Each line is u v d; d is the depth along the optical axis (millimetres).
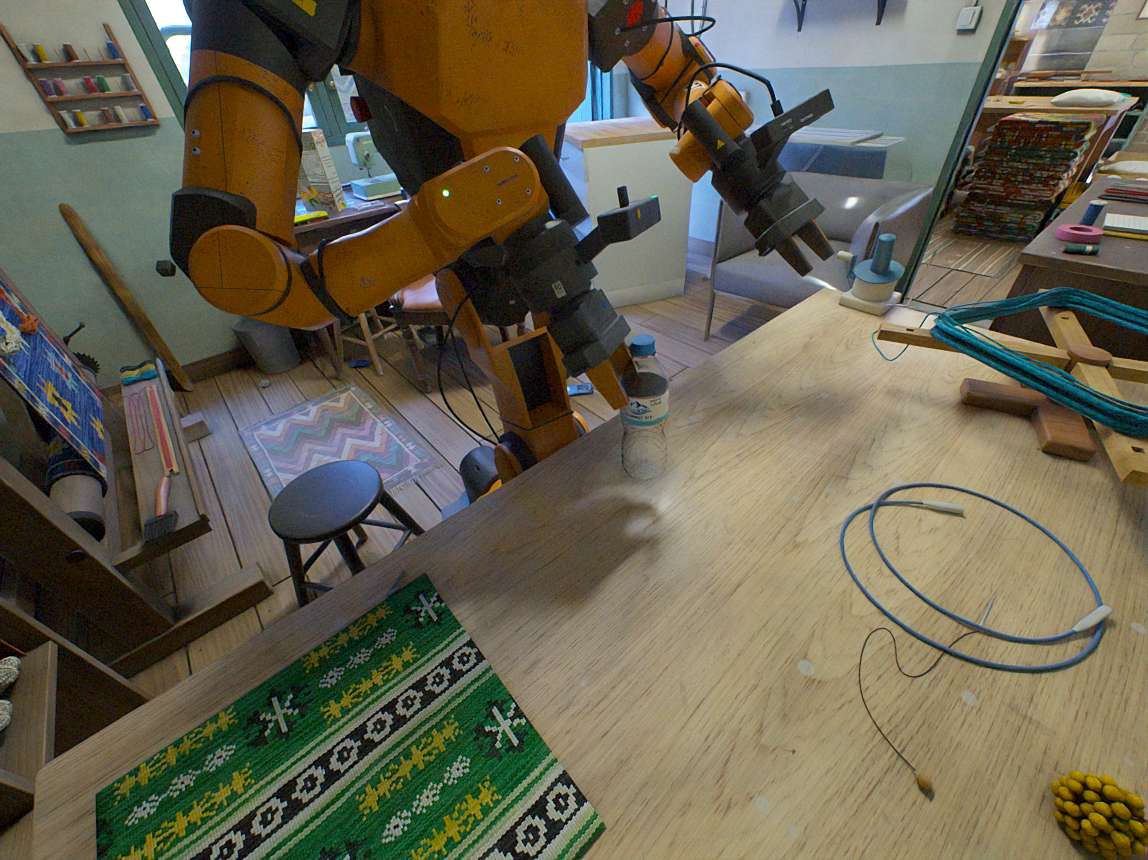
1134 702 394
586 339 502
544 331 827
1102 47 4729
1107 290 834
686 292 3056
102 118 1870
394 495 1739
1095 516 545
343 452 1945
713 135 654
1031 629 446
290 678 443
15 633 818
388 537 1585
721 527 560
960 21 2033
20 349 1224
